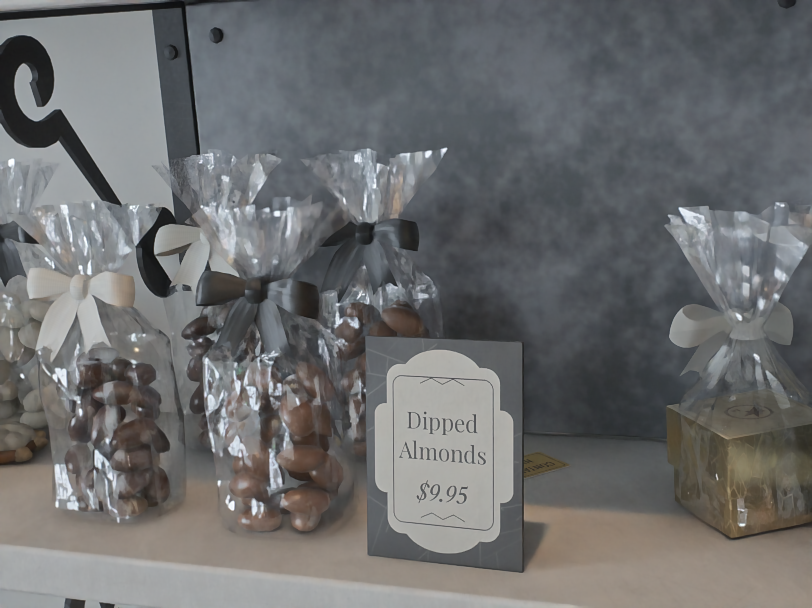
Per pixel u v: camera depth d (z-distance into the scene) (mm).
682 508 671
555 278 767
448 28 756
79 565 670
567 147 747
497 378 608
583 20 727
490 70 753
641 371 761
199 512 712
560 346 776
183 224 853
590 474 726
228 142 826
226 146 827
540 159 754
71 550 674
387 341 629
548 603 579
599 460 746
